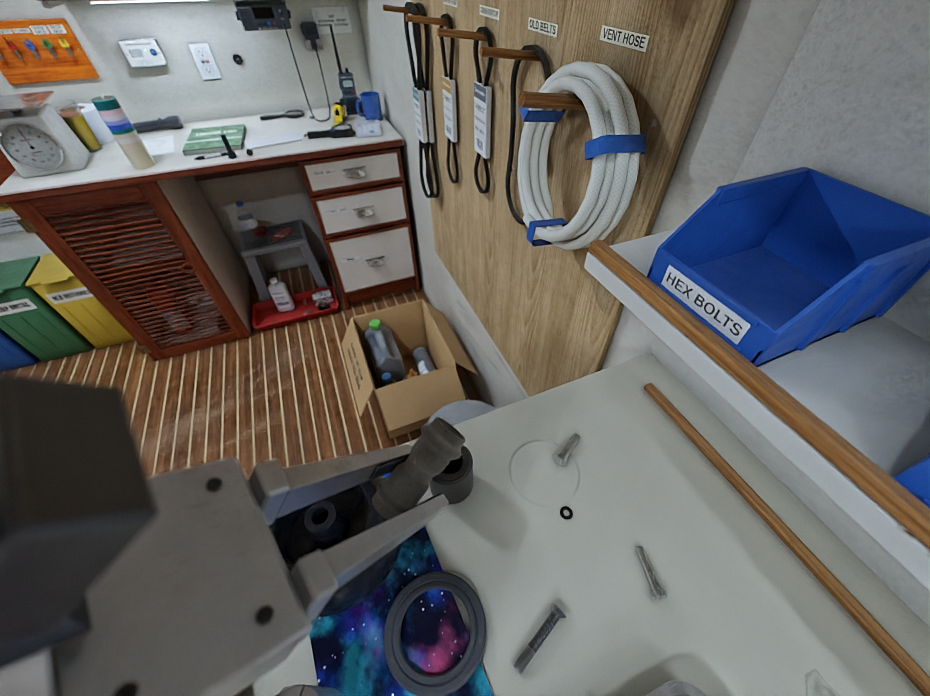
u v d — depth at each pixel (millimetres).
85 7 1320
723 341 264
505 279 968
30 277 1534
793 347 267
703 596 351
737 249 349
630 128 428
